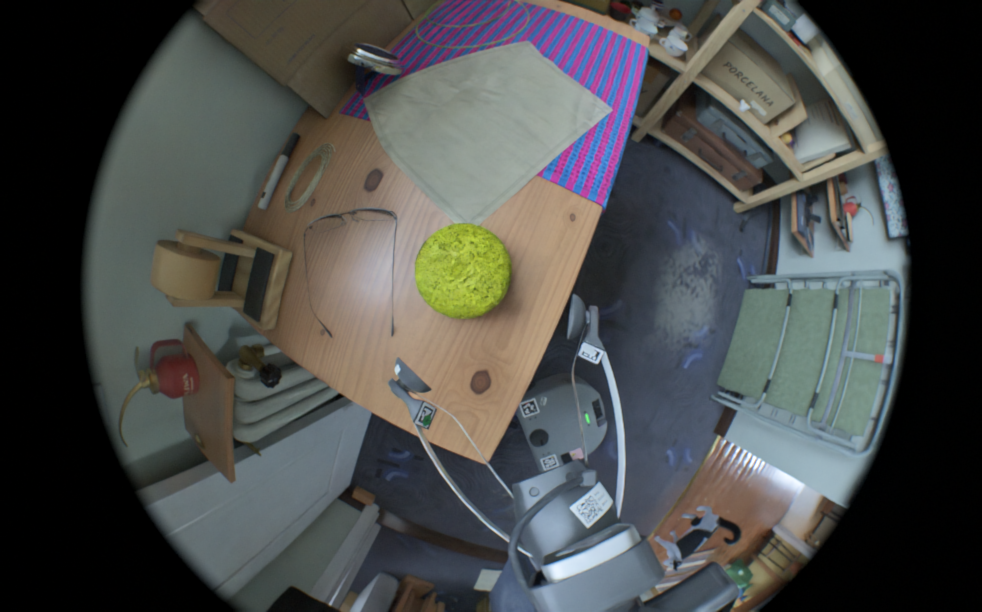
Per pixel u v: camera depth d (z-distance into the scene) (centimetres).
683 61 58.0
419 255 24.6
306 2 15.5
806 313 61.2
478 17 33.2
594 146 31.7
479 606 88.5
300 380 49.3
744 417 87.5
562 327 105.5
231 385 24.3
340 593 46.2
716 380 104.0
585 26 33.1
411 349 30.8
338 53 26.2
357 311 31.0
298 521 54.8
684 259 106.7
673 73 88.5
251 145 27.3
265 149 30.6
